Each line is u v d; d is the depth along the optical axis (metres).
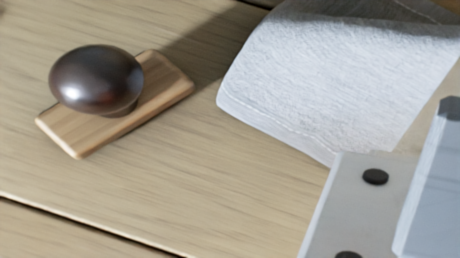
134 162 0.457
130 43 0.473
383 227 0.260
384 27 0.411
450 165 0.200
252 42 0.448
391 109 0.431
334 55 0.422
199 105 0.464
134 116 0.445
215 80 0.467
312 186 0.453
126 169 0.457
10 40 0.475
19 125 0.463
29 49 0.473
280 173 0.455
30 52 0.473
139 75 0.400
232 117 0.462
